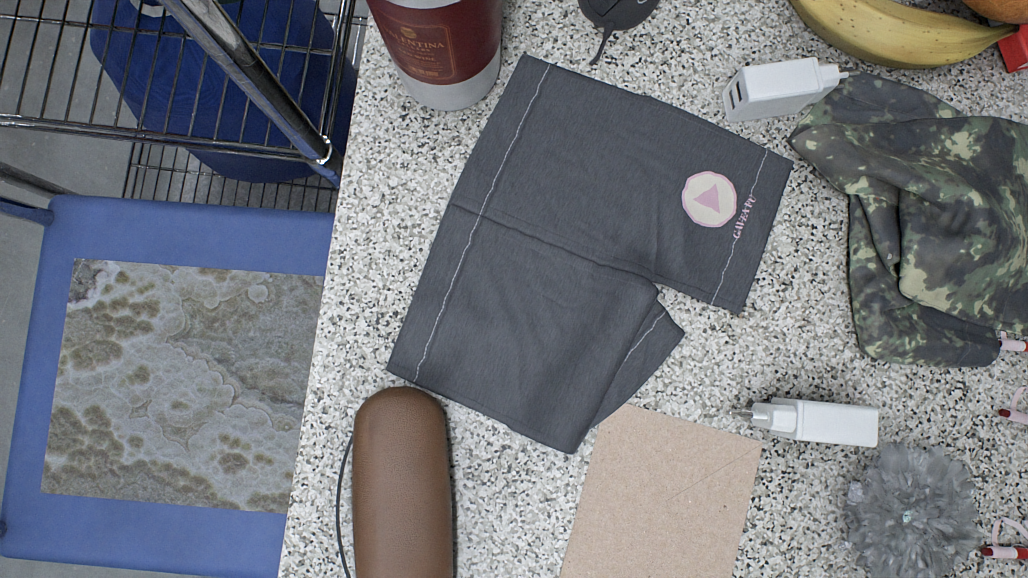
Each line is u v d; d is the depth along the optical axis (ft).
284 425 2.253
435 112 1.432
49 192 2.902
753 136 1.427
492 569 1.319
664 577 1.310
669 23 1.458
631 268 1.357
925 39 1.333
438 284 1.378
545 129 1.417
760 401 1.360
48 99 3.966
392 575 1.194
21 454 2.240
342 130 3.144
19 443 2.245
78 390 2.265
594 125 1.421
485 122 1.429
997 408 1.359
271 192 3.900
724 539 1.324
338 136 3.158
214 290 2.307
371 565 1.196
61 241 2.329
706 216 1.396
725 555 1.320
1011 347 1.352
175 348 2.283
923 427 1.354
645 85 1.440
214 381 2.270
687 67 1.446
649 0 1.429
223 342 2.286
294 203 3.892
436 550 1.215
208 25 1.106
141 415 2.255
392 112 1.432
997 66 1.449
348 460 1.344
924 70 1.447
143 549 2.204
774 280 1.390
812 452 1.348
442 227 1.394
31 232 3.868
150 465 2.235
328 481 1.339
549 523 1.330
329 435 1.350
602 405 1.351
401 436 1.224
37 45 4.007
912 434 1.353
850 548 1.325
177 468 2.235
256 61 1.285
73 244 2.328
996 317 1.368
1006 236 1.280
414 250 1.396
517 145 1.416
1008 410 1.342
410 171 1.416
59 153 3.926
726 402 1.360
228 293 2.306
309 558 1.320
